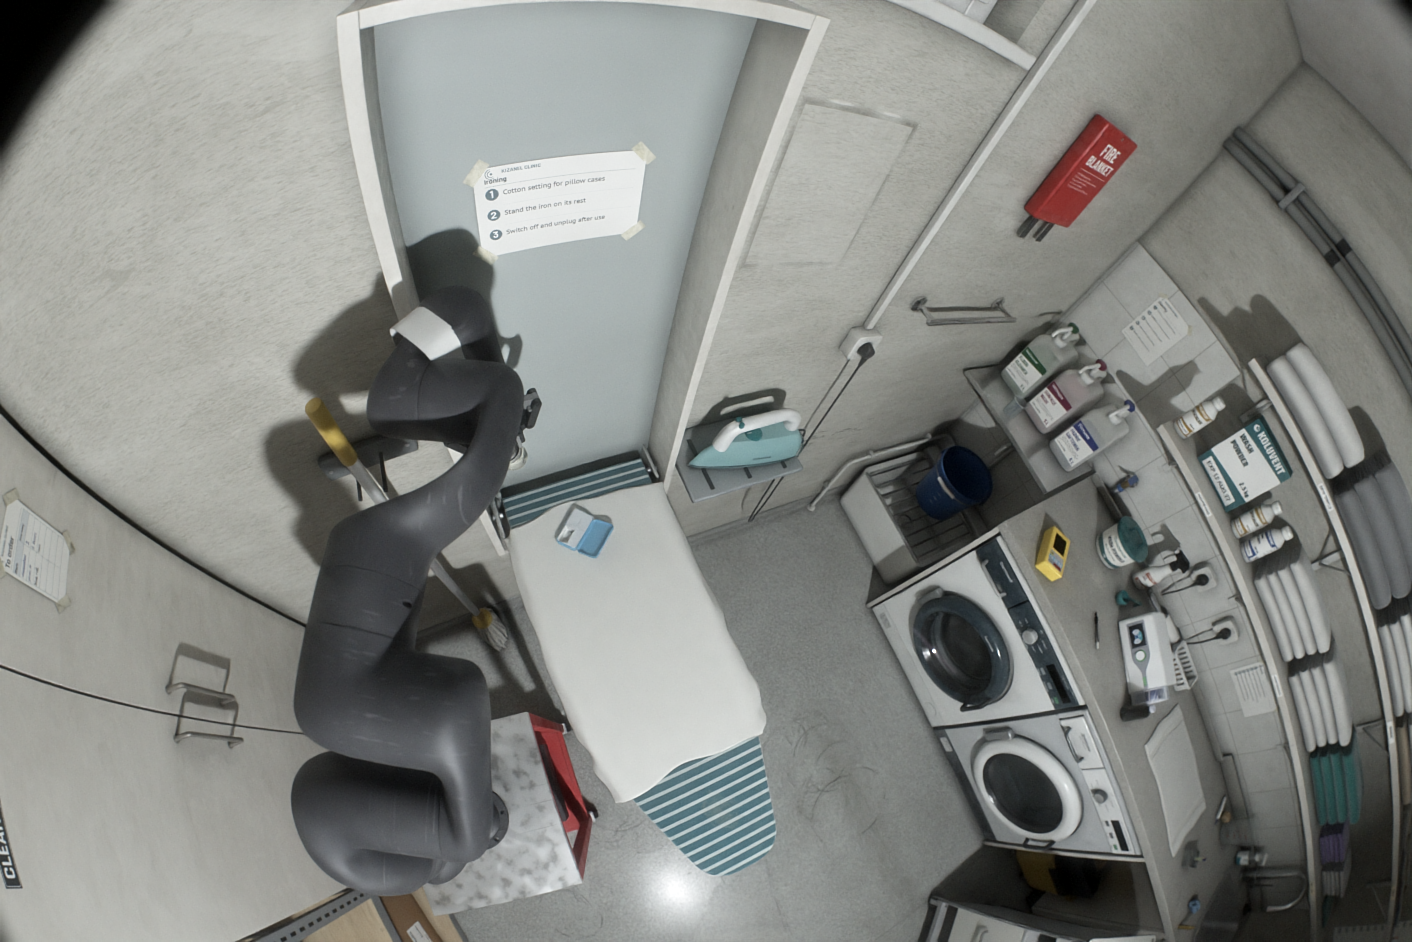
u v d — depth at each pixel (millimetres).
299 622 1021
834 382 1293
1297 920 867
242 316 354
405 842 281
